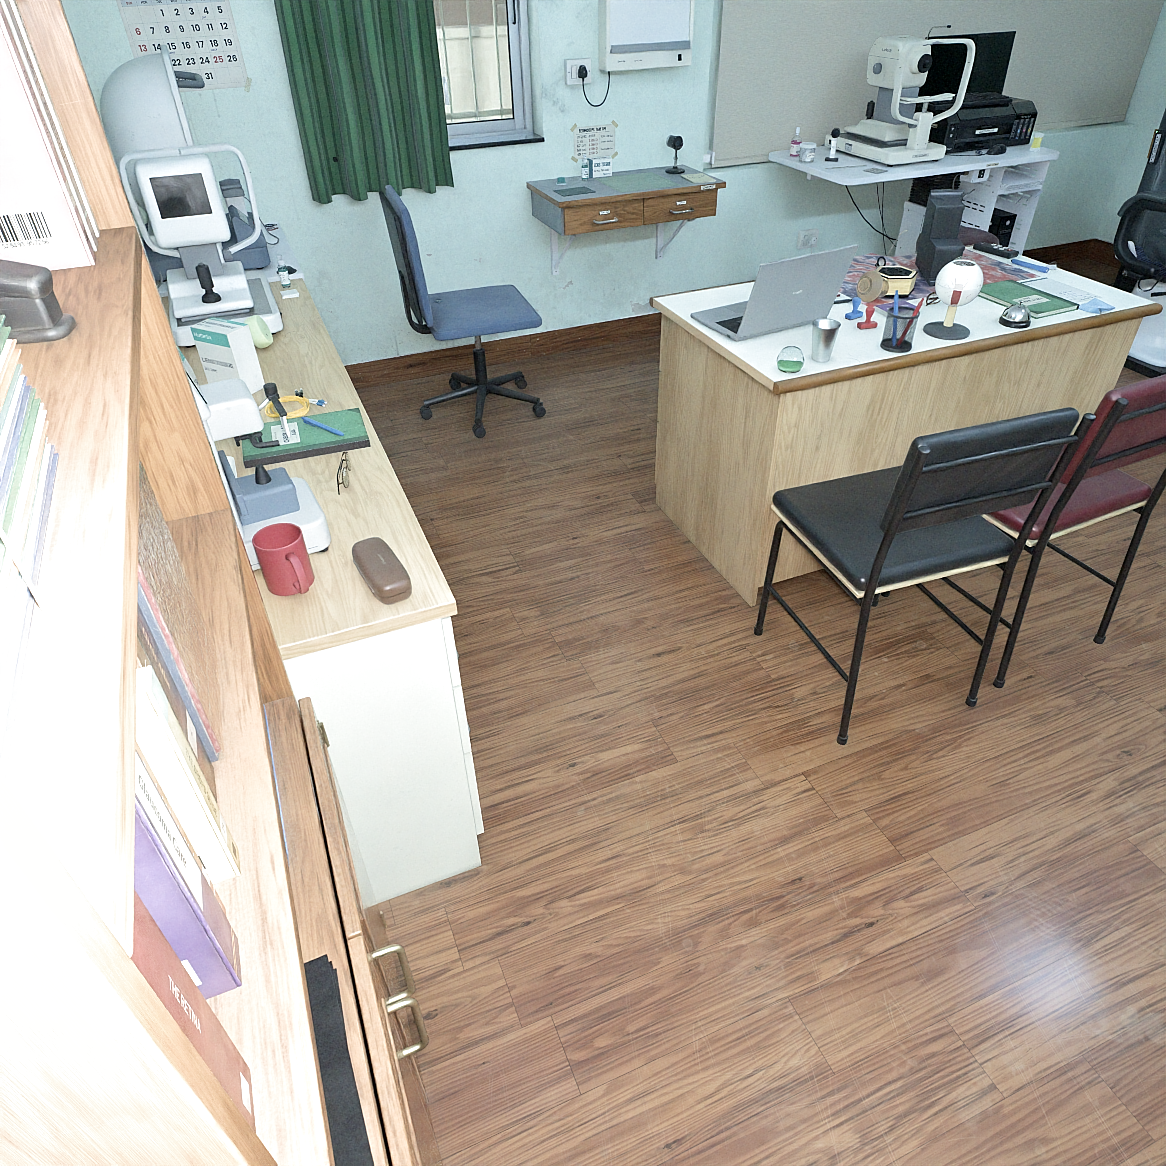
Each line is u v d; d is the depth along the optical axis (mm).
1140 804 1955
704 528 2711
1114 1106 1454
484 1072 1513
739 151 3994
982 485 1742
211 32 2911
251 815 639
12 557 314
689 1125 1441
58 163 651
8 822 181
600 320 4145
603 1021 1581
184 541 935
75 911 204
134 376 531
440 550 2815
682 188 3501
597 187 3513
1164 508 2952
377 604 1381
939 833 1900
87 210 745
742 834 1906
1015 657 2358
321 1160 457
